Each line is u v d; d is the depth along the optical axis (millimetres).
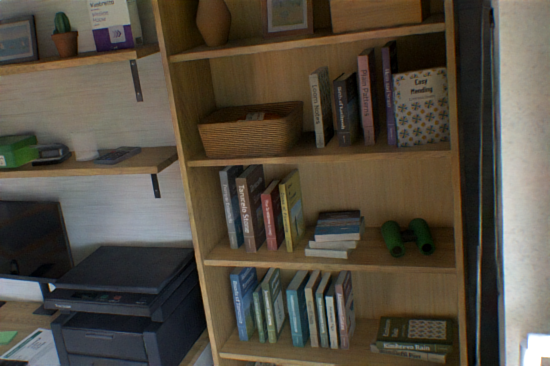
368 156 1587
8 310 2583
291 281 1937
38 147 2196
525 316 673
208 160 1773
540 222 637
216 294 1974
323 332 1897
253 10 1858
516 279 665
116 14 1933
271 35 1720
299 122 1814
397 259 1687
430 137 1575
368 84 1605
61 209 2205
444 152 1509
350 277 1941
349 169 1897
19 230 2325
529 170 625
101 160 2055
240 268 1990
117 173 1988
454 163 1495
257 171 1905
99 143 2274
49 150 2216
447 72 1437
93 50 2159
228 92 1974
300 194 1910
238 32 1898
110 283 1963
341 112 1653
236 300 1981
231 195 1887
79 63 1913
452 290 1891
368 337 1927
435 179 1805
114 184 2306
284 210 1804
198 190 1870
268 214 1839
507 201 643
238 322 2006
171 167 2185
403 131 1573
